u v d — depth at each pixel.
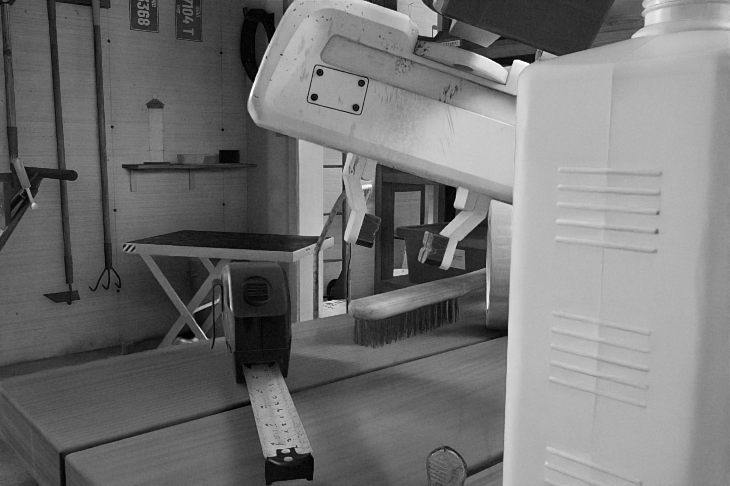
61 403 0.415
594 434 0.202
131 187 3.504
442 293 0.587
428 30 4.759
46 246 3.279
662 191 0.182
